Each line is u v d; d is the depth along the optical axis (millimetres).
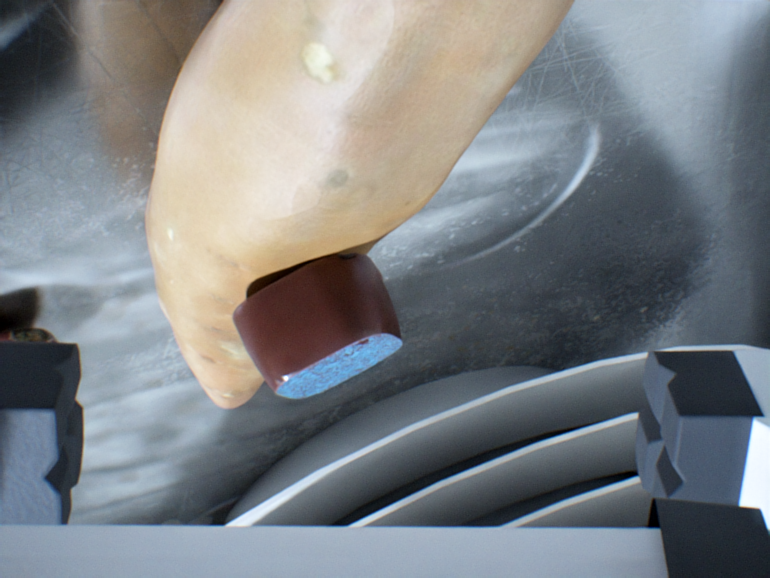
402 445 384
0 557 123
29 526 129
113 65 295
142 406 401
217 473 449
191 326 317
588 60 358
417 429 379
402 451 387
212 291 299
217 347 323
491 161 376
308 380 292
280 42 253
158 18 290
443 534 130
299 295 285
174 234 290
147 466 428
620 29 354
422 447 390
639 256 448
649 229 437
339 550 127
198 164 275
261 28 255
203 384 347
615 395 415
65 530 128
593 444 390
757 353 178
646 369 182
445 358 449
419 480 426
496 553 127
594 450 394
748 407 167
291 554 126
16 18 275
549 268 432
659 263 457
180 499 452
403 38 246
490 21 247
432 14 244
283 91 256
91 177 319
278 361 285
